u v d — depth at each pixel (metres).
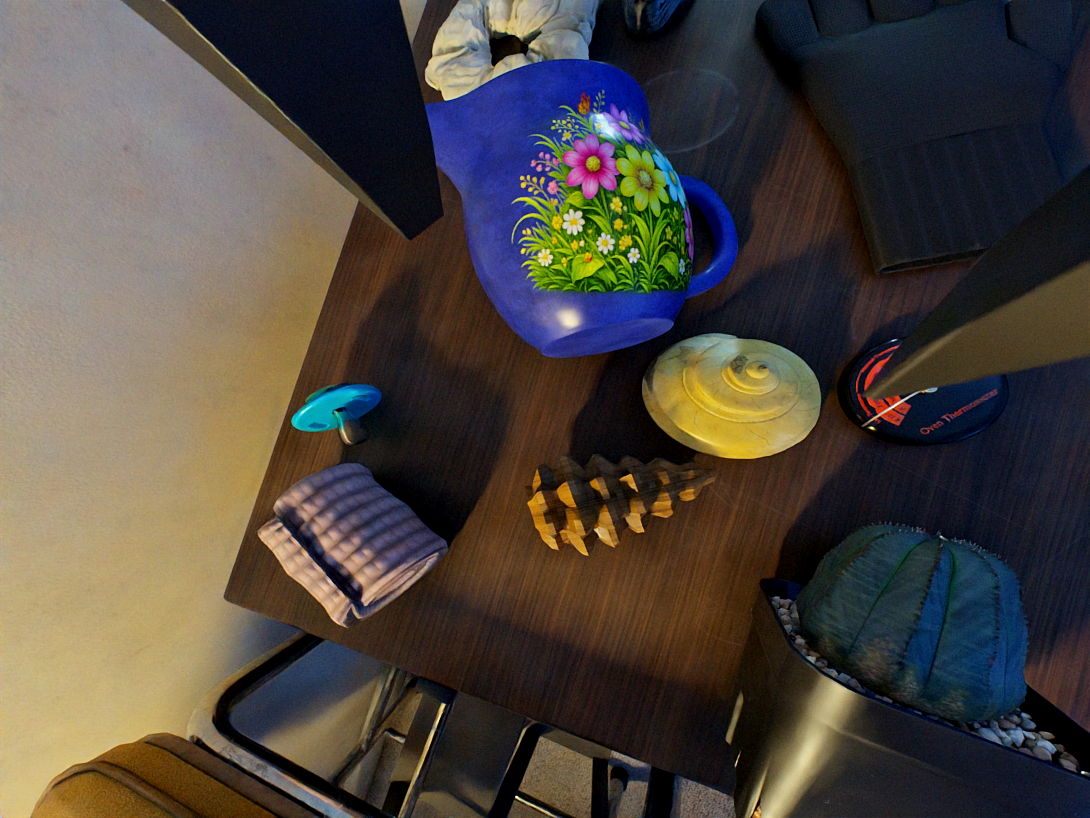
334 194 0.396
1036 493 0.197
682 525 0.231
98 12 0.229
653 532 0.234
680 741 0.220
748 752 0.165
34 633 0.280
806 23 0.236
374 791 0.830
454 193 0.289
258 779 0.237
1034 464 0.198
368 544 0.215
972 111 0.208
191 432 0.337
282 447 0.299
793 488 0.220
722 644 0.220
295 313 0.393
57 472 0.267
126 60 0.244
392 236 0.297
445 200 0.290
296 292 0.388
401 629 0.263
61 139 0.229
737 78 0.252
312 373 0.300
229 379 0.353
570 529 0.193
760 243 0.238
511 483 0.257
